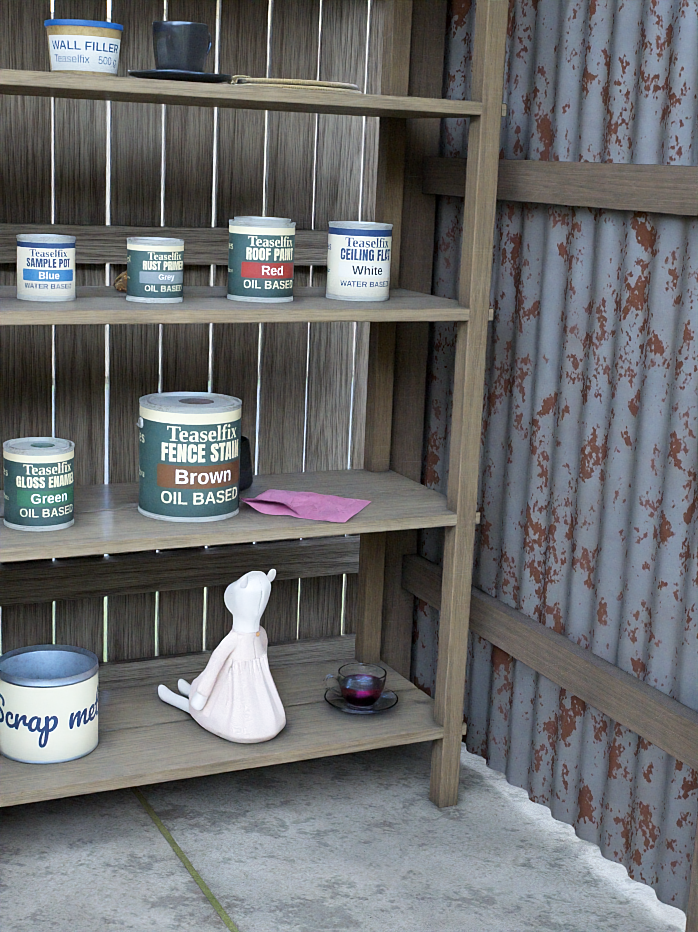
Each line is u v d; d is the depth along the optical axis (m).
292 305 2.289
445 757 2.550
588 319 2.333
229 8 2.695
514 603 2.593
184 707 2.545
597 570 2.331
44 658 2.442
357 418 3.004
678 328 2.111
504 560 2.592
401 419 2.808
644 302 2.195
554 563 2.447
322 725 2.520
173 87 2.074
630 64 2.191
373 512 2.433
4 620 2.760
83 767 2.304
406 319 2.325
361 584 2.816
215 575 2.886
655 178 2.070
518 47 2.460
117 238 2.648
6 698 2.304
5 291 2.304
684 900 2.185
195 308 2.179
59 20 2.112
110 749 2.378
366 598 2.804
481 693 2.710
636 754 2.278
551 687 2.488
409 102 2.244
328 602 3.070
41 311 2.061
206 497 2.312
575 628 2.399
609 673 2.246
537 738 2.521
